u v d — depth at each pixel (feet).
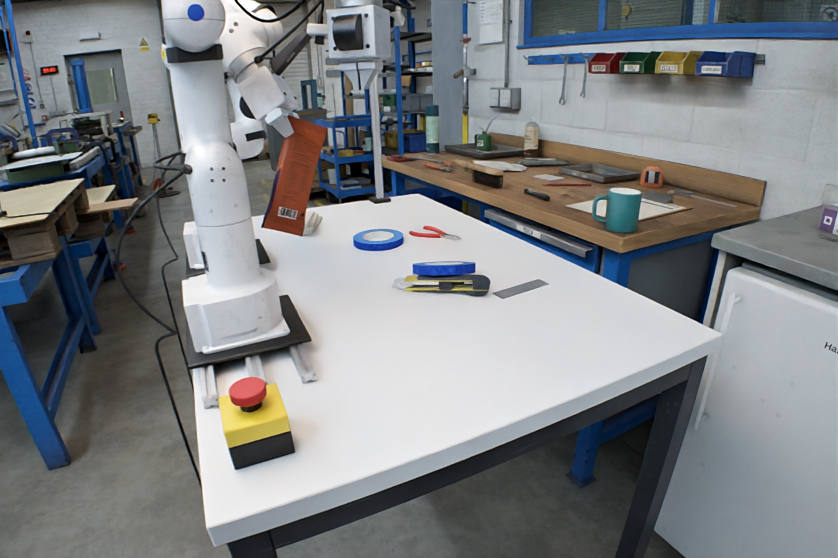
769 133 4.224
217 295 2.152
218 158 1.955
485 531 4.331
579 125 6.488
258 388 1.604
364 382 2.078
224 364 2.219
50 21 21.912
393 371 2.154
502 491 4.785
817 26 3.639
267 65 2.443
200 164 1.941
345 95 20.190
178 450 5.339
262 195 18.193
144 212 15.901
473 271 2.991
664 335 2.384
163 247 12.554
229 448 1.543
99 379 6.675
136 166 20.863
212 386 1.938
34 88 22.686
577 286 2.984
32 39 21.646
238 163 2.045
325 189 17.002
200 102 2.194
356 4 2.009
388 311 2.716
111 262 10.324
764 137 4.279
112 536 4.145
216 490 1.497
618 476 4.888
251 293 2.167
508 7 7.095
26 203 5.146
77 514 4.349
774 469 2.912
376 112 4.805
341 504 1.567
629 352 2.246
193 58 1.987
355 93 17.939
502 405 1.909
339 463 1.625
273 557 1.562
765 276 2.887
